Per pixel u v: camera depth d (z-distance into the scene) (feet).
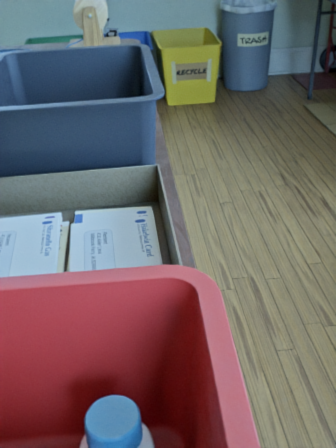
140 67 3.230
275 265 6.208
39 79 3.242
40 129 2.350
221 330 1.036
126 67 3.268
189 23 12.272
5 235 2.193
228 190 7.872
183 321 1.229
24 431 1.372
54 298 1.197
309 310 5.506
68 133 2.376
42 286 1.182
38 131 2.354
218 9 12.180
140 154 2.477
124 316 1.233
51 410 1.346
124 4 11.914
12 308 1.200
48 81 3.254
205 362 1.036
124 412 1.102
